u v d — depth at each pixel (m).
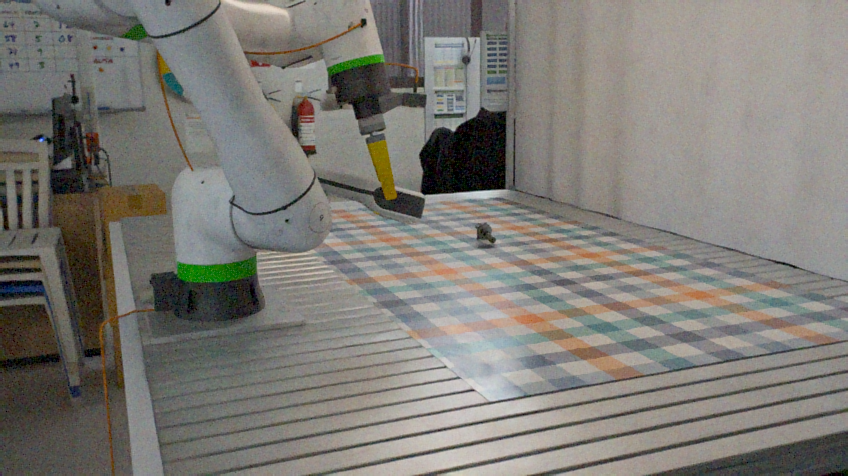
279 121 1.178
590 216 2.319
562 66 2.494
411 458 0.890
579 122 2.427
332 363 1.181
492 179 3.682
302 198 1.213
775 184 1.751
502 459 0.891
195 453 0.910
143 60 5.776
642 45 2.119
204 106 1.112
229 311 1.352
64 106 3.862
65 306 3.010
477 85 5.211
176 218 1.345
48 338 3.537
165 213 3.198
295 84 6.177
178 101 5.909
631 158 2.201
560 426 0.971
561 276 1.651
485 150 3.685
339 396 1.063
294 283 1.627
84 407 3.081
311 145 6.157
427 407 1.023
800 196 1.696
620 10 2.208
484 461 0.883
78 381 3.056
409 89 6.355
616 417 0.988
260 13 1.375
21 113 5.486
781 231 1.752
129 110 5.803
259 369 1.163
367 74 1.391
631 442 0.923
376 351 1.228
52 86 5.591
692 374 1.124
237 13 1.333
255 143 1.146
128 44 5.712
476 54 5.170
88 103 4.757
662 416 0.990
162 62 5.781
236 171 1.168
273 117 1.165
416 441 0.930
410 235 2.079
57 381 3.344
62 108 3.802
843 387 1.076
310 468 0.871
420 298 1.506
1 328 3.463
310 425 0.976
